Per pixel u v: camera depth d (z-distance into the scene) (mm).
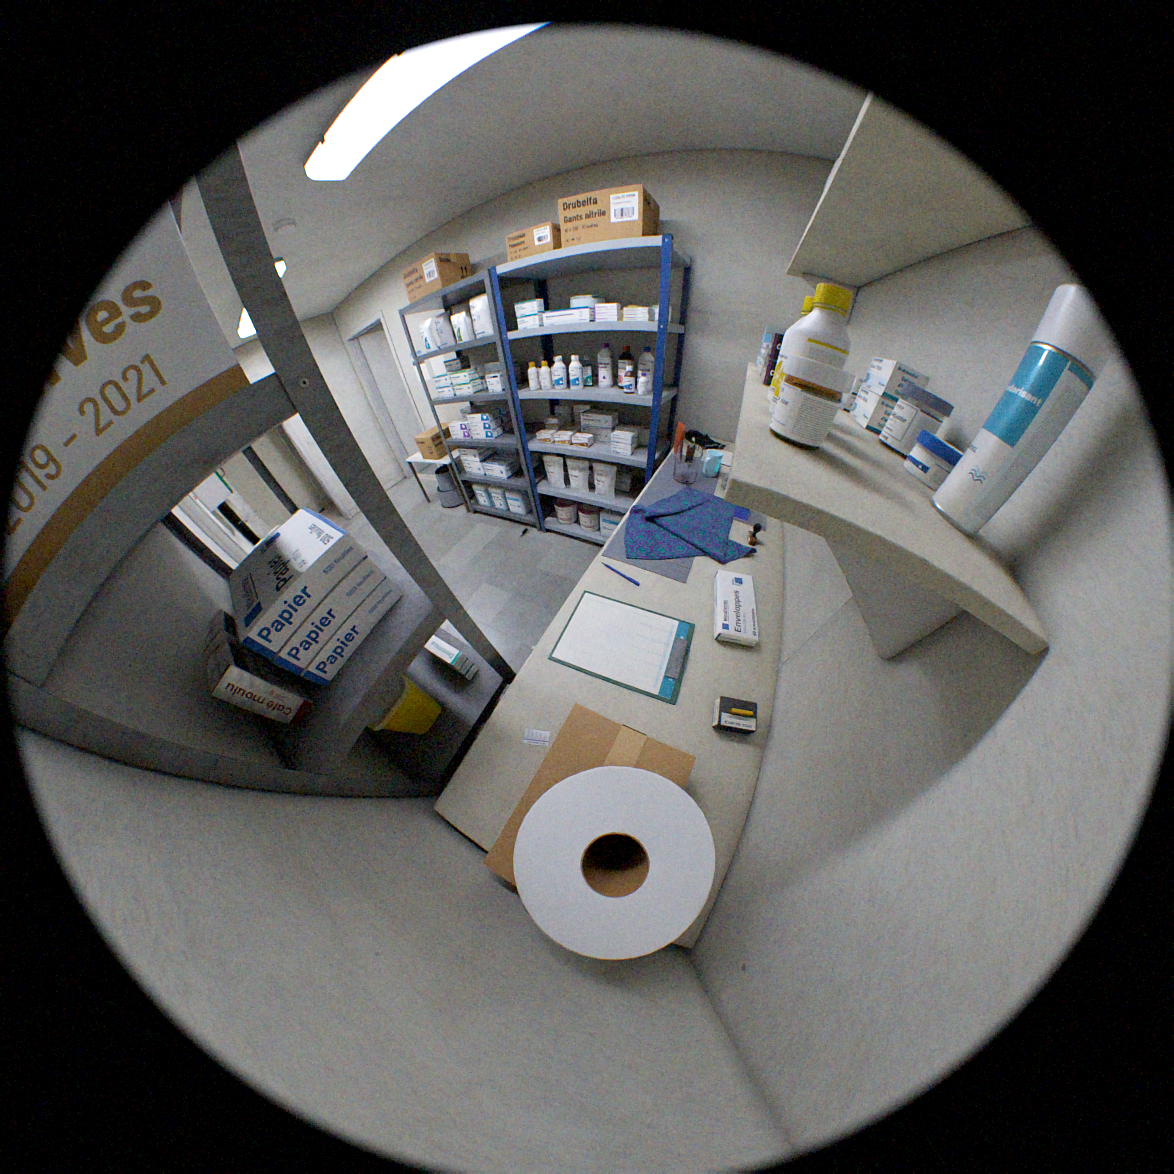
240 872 72
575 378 1171
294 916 79
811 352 152
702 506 964
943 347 129
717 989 160
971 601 87
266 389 101
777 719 488
